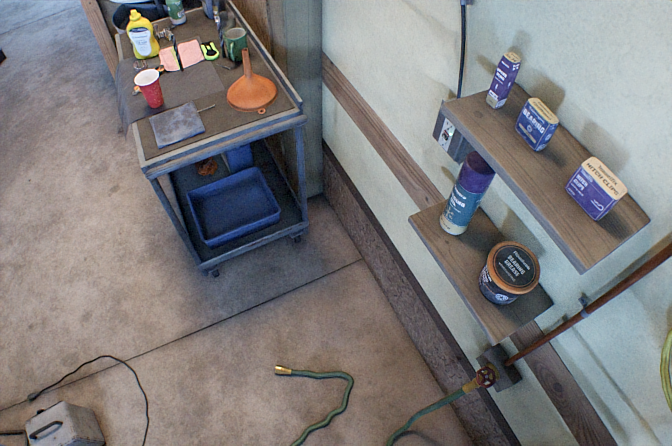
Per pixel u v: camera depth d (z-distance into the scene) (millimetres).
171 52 1365
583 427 768
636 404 606
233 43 1258
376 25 988
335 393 1547
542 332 823
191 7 1874
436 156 983
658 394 552
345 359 1626
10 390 1460
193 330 1675
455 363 1333
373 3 955
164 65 1294
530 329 860
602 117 511
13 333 1608
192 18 1517
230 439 1432
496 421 1173
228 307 1741
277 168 1891
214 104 1194
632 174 497
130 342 1629
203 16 1524
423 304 1403
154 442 1404
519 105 607
